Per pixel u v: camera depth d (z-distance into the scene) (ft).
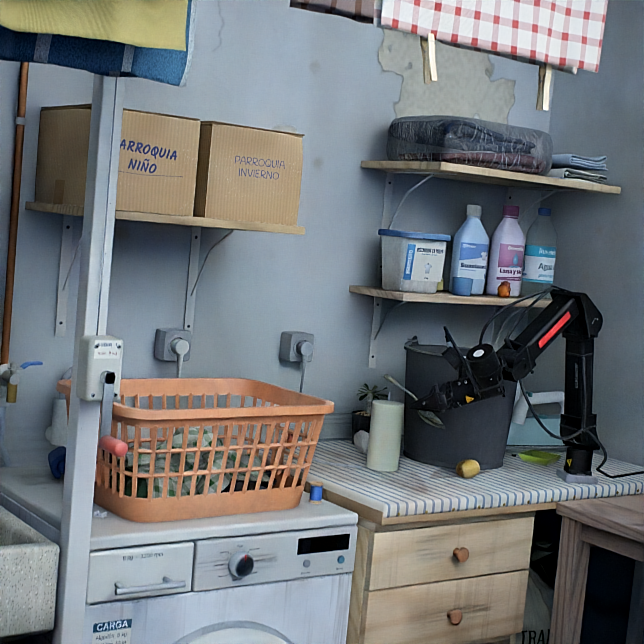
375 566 7.826
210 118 8.897
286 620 7.565
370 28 9.664
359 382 10.068
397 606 7.988
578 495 8.818
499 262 10.299
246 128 8.007
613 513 8.357
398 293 9.323
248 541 7.295
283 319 9.523
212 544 7.141
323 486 8.260
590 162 10.111
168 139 7.680
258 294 9.351
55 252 8.305
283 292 9.489
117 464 7.625
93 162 6.269
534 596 9.712
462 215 10.518
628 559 10.134
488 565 8.458
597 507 8.504
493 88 10.535
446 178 10.287
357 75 9.647
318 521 7.607
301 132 9.395
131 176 7.565
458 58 10.250
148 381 8.079
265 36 9.088
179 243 8.877
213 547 7.148
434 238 9.581
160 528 6.990
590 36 5.598
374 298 10.032
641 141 10.128
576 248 10.700
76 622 6.506
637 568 9.756
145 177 7.620
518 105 10.749
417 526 7.998
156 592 6.952
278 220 8.268
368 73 9.710
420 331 10.400
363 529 7.873
